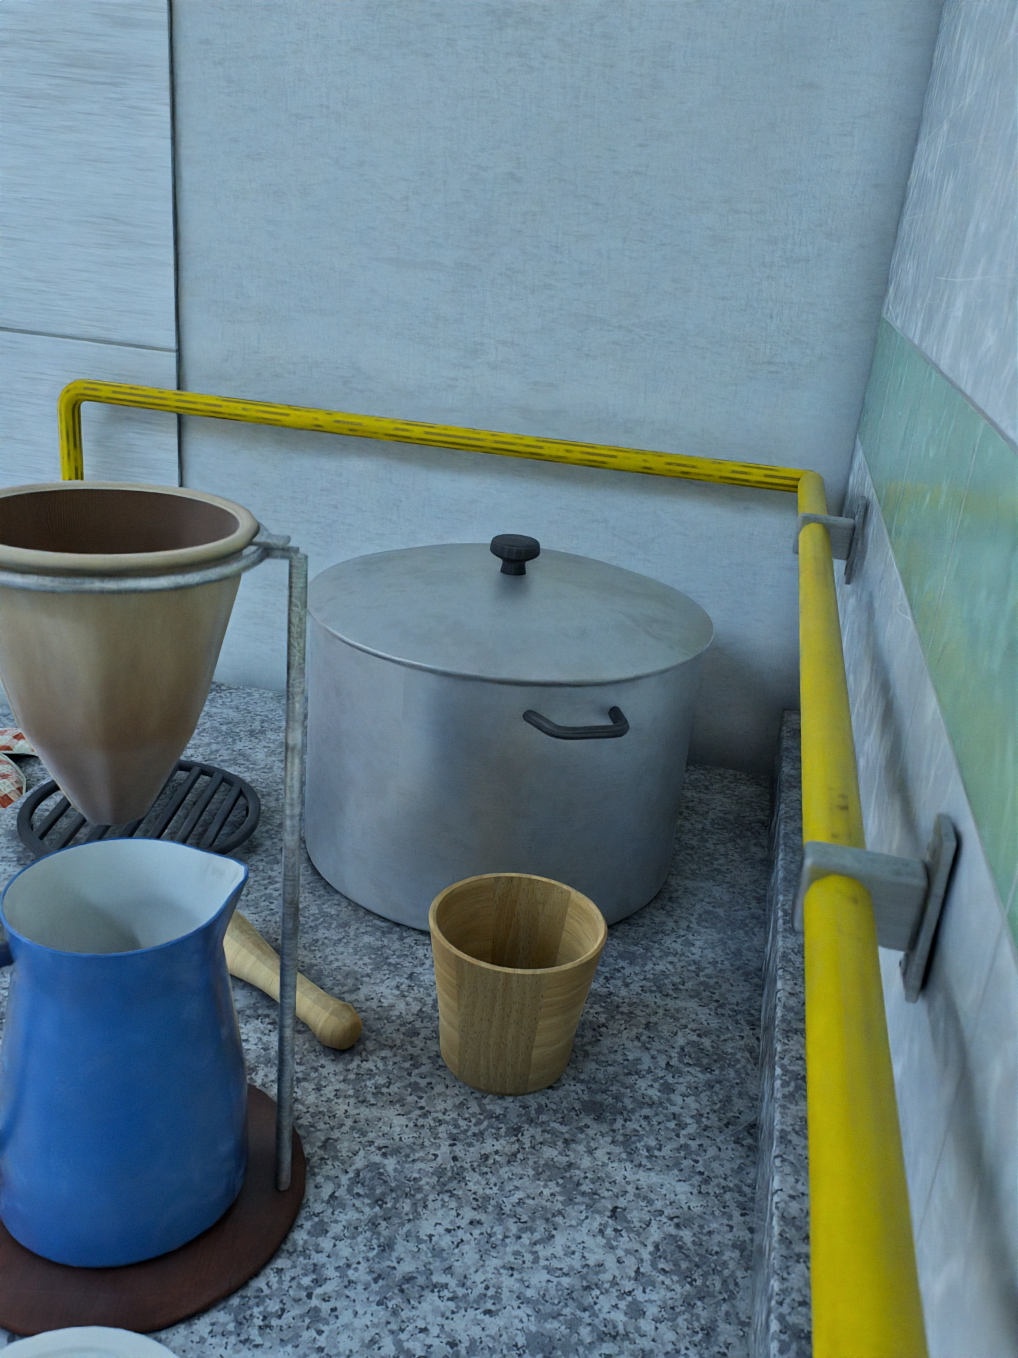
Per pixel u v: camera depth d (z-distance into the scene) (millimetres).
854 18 938
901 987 433
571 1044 711
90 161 1098
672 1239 612
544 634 793
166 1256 568
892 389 805
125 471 1197
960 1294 298
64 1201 542
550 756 786
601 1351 550
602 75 989
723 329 1036
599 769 803
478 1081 695
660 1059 740
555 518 1126
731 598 1115
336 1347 540
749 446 1065
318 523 1180
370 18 1013
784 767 986
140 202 1101
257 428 1160
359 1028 721
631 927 873
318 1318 553
